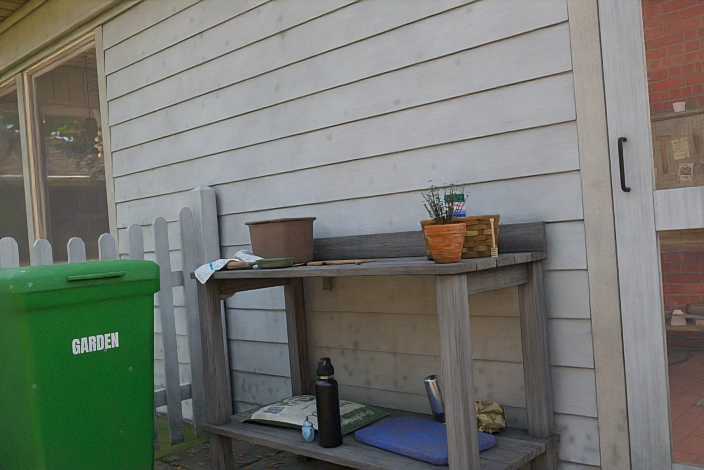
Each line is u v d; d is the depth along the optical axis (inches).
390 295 98.18
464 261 69.79
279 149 112.96
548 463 78.77
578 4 76.25
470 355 67.85
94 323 81.82
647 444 73.60
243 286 101.11
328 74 104.01
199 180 129.03
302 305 108.61
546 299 81.33
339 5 101.42
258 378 120.62
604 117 75.04
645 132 71.80
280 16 110.71
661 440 72.54
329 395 81.40
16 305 75.24
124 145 147.60
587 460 78.82
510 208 83.92
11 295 75.55
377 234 96.84
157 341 143.40
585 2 75.68
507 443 78.13
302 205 110.08
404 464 73.85
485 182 86.37
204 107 126.71
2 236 204.71
